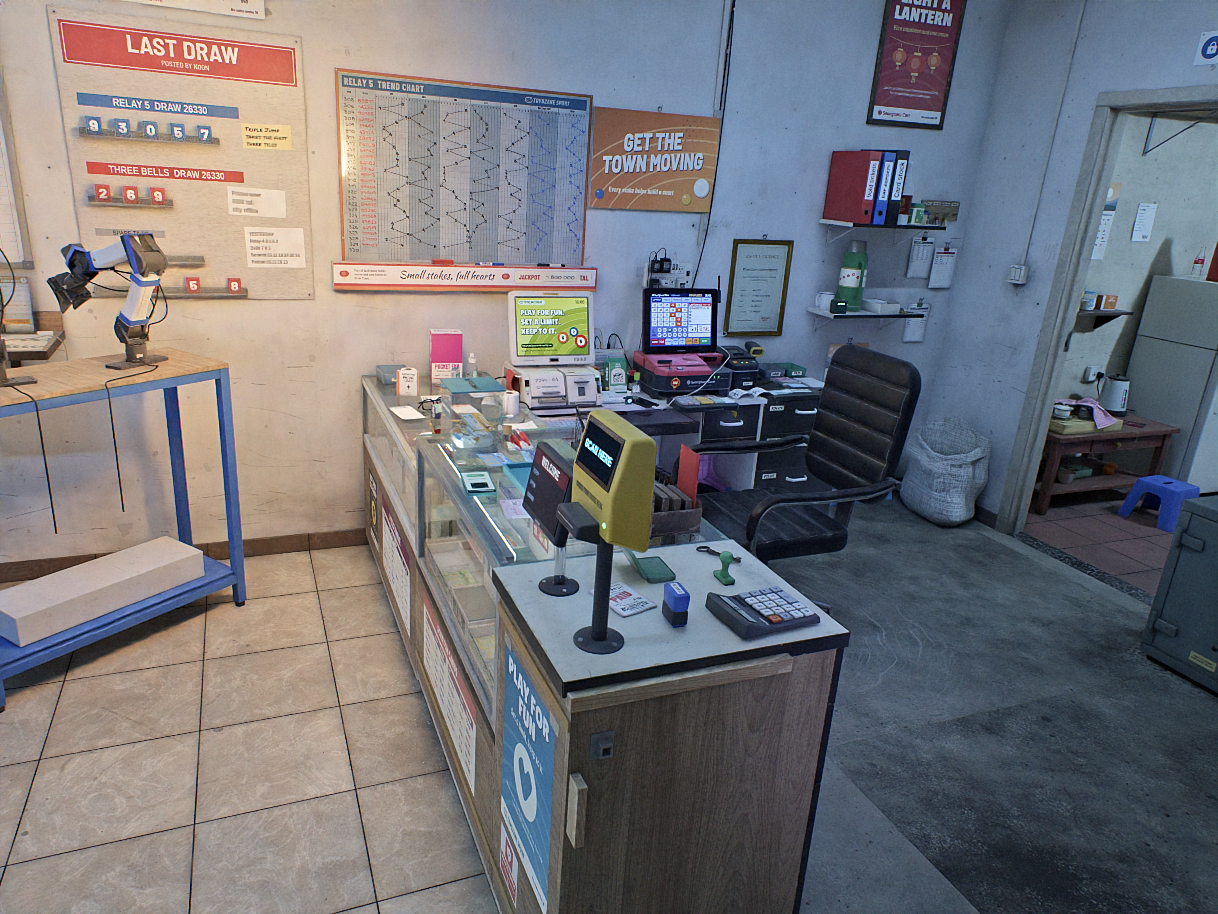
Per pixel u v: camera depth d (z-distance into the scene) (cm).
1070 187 399.5
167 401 317.6
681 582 170.9
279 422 354.1
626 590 165.0
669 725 147.0
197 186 315.3
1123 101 373.1
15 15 282.0
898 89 413.9
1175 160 498.7
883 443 309.5
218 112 310.4
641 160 375.2
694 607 161.4
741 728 153.9
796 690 156.2
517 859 174.8
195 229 319.4
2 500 325.3
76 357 319.1
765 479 397.2
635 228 386.1
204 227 320.3
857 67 402.5
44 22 285.2
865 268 424.1
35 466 325.7
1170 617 321.6
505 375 356.4
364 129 330.2
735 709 151.8
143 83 299.5
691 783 153.5
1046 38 406.7
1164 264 523.3
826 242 426.6
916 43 409.6
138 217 311.5
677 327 377.0
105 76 294.9
